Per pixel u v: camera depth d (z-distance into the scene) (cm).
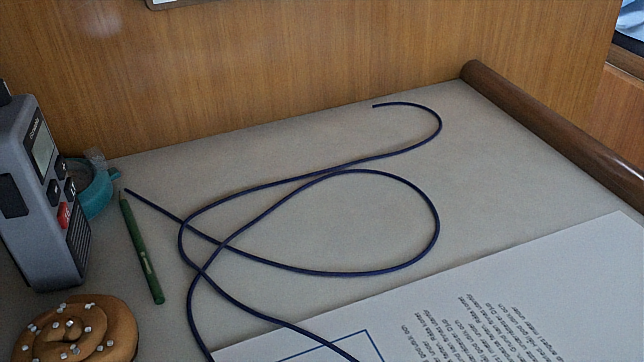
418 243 42.2
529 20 62.9
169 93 52.1
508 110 56.6
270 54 53.6
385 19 56.0
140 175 51.2
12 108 34.5
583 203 45.0
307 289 39.0
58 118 49.6
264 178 49.9
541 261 39.6
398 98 60.7
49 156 36.8
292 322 36.7
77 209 40.9
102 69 48.5
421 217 44.6
